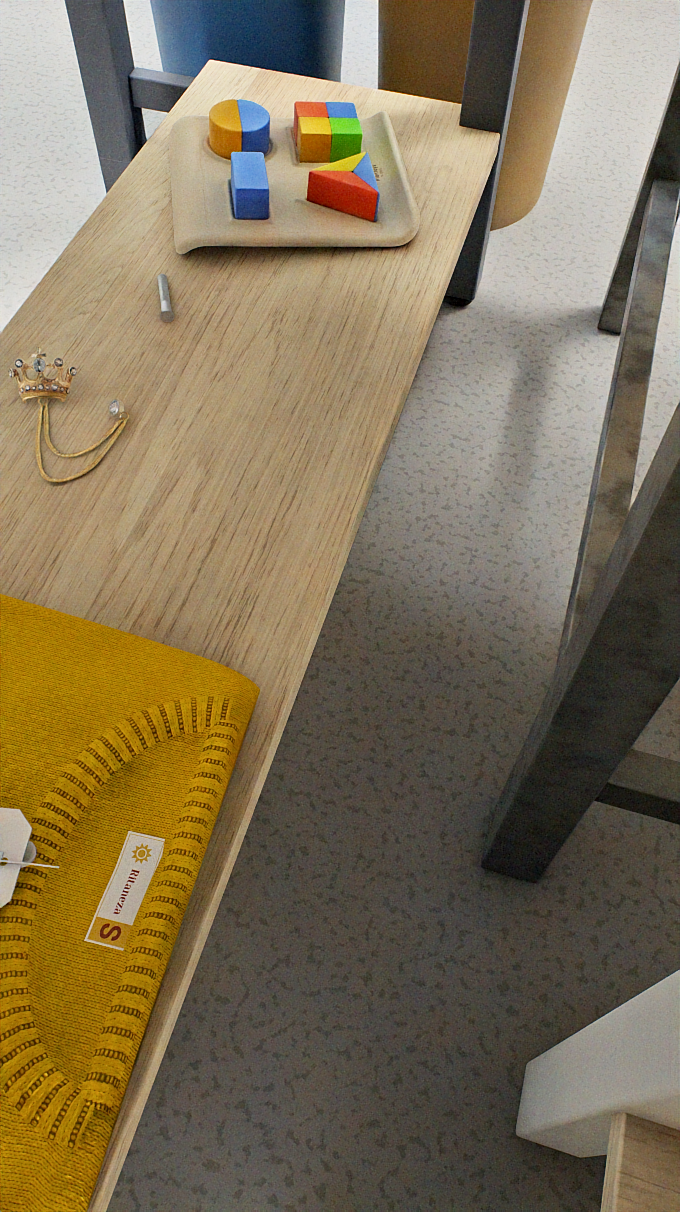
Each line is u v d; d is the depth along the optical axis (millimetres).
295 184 714
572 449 840
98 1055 357
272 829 635
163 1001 396
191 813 413
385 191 718
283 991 576
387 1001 575
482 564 765
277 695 480
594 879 620
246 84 822
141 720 435
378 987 579
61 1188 335
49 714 438
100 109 879
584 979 584
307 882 615
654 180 788
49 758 427
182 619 505
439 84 883
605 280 978
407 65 890
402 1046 560
